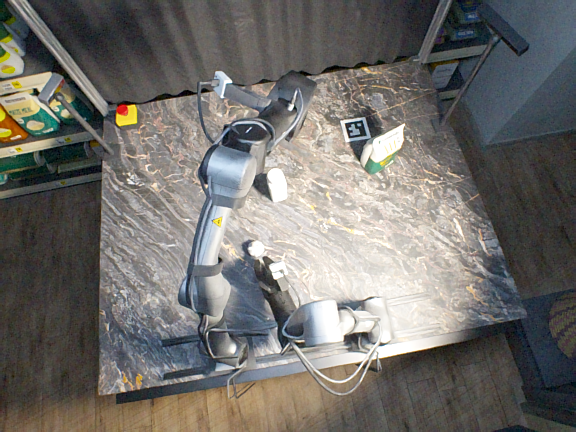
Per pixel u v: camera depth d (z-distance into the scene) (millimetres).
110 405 1641
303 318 595
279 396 1629
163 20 1044
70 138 1624
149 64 1206
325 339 567
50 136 1618
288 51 1237
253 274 1083
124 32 1072
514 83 1703
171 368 994
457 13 1605
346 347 978
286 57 1269
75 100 1510
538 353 1493
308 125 1271
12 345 1756
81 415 1629
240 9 1051
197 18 1062
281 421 1591
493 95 1875
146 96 1321
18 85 1285
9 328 1787
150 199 1189
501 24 845
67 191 2064
